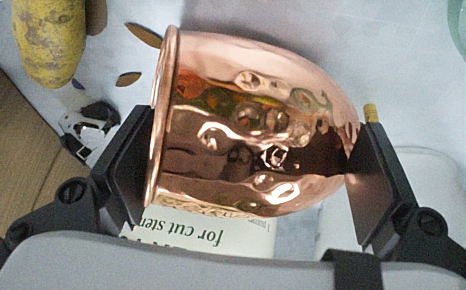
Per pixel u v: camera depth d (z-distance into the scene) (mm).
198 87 83
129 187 84
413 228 60
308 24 124
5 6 129
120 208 82
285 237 366
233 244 177
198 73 84
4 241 61
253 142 87
